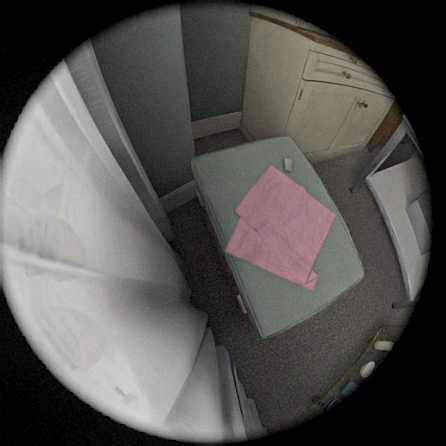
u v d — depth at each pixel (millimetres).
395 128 926
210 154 703
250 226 597
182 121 639
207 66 810
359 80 543
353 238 1030
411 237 774
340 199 1125
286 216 607
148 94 471
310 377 745
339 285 523
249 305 522
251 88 925
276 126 886
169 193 979
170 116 591
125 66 348
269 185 645
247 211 608
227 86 977
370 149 1272
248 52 746
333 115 784
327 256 558
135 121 530
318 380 729
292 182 649
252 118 1085
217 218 614
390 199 869
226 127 1285
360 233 1040
